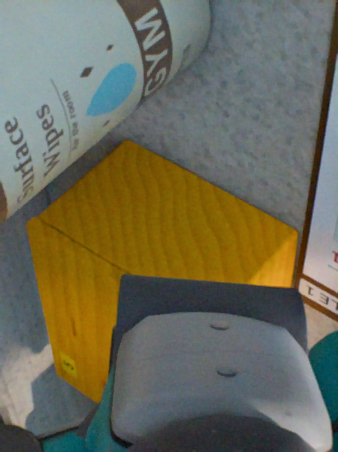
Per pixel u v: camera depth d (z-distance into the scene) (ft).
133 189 1.790
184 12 1.427
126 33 1.343
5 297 2.308
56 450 0.445
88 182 1.804
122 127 1.878
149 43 1.384
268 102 1.548
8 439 0.464
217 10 1.482
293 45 1.424
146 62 1.395
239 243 1.697
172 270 1.656
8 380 2.485
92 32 1.300
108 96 1.352
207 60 1.579
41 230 1.722
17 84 1.221
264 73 1.508
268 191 1.704
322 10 1.339
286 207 1.700
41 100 1.248
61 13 1.276
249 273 1.650
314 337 1.917
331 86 1.415
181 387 0.279
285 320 0.352
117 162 1.840
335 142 1.477
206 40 1.528
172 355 0.301
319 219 1.629
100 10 1.312
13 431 0.466
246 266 1.661
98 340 1.863
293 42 1.420
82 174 2.104
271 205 1.725
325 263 1.700
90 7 1.303
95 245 1.697
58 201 1.771
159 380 0.285
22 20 1.244
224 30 1.503
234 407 0.273
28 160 1.262
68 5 1.285
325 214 1.610
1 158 1.217
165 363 0.296
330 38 1.365
